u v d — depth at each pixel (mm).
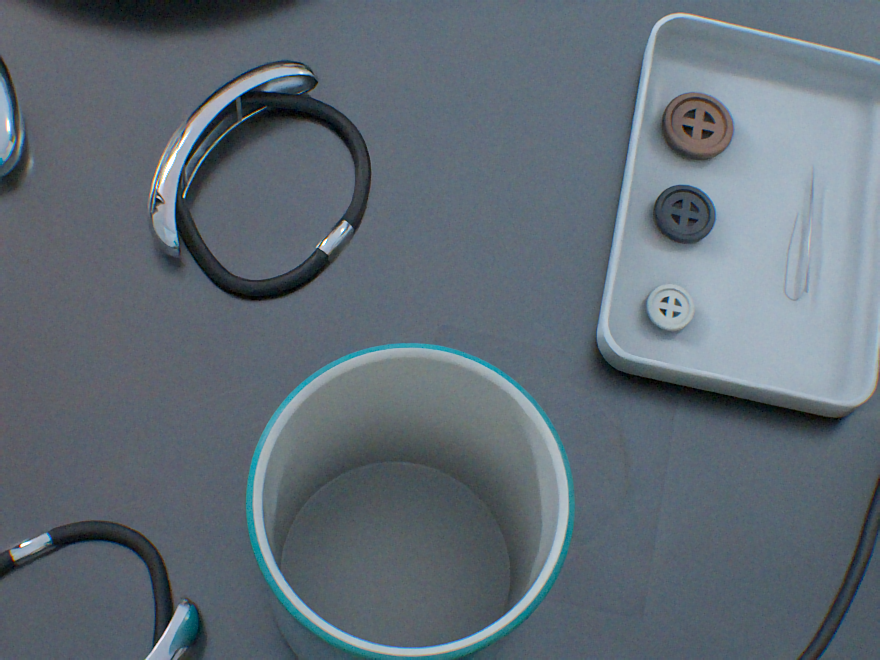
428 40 522
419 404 410
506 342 483
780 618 456
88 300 479
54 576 446
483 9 529
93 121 503
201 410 468
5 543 448
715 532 464
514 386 376
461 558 449
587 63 523
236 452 464
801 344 488
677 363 482
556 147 510
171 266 485
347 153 504
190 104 507
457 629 441
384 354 377
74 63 510
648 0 535
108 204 492
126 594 445
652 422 476
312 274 484
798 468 474
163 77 510
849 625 456
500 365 480
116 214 491
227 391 471
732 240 500
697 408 479
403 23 524
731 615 455
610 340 468
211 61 514
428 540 451
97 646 439
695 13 534
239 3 523
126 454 461
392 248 493
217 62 514
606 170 508
